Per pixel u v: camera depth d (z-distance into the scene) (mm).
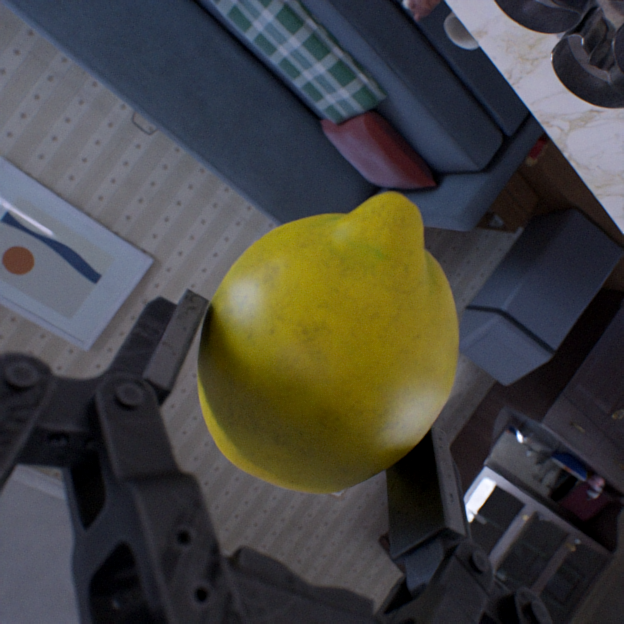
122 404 97
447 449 153
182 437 2544
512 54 438
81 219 2117
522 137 1733
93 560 93
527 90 467
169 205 2253
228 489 2710
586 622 4221
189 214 2292
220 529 2753
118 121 2101
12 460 80
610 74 365
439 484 140
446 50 1555
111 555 89
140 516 80
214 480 2667
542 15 371
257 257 129
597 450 3041
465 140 1656
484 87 1633
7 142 1980
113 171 2140
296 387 117
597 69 394
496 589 131
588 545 3459
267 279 122
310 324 115
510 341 2417
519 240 2673
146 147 2163
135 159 2159
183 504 86
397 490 155
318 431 121
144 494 83
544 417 2805
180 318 124
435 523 133
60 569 1949
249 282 125
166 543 80
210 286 2406
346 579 3163
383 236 118
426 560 132
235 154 2038
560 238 2376
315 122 2128
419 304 120
